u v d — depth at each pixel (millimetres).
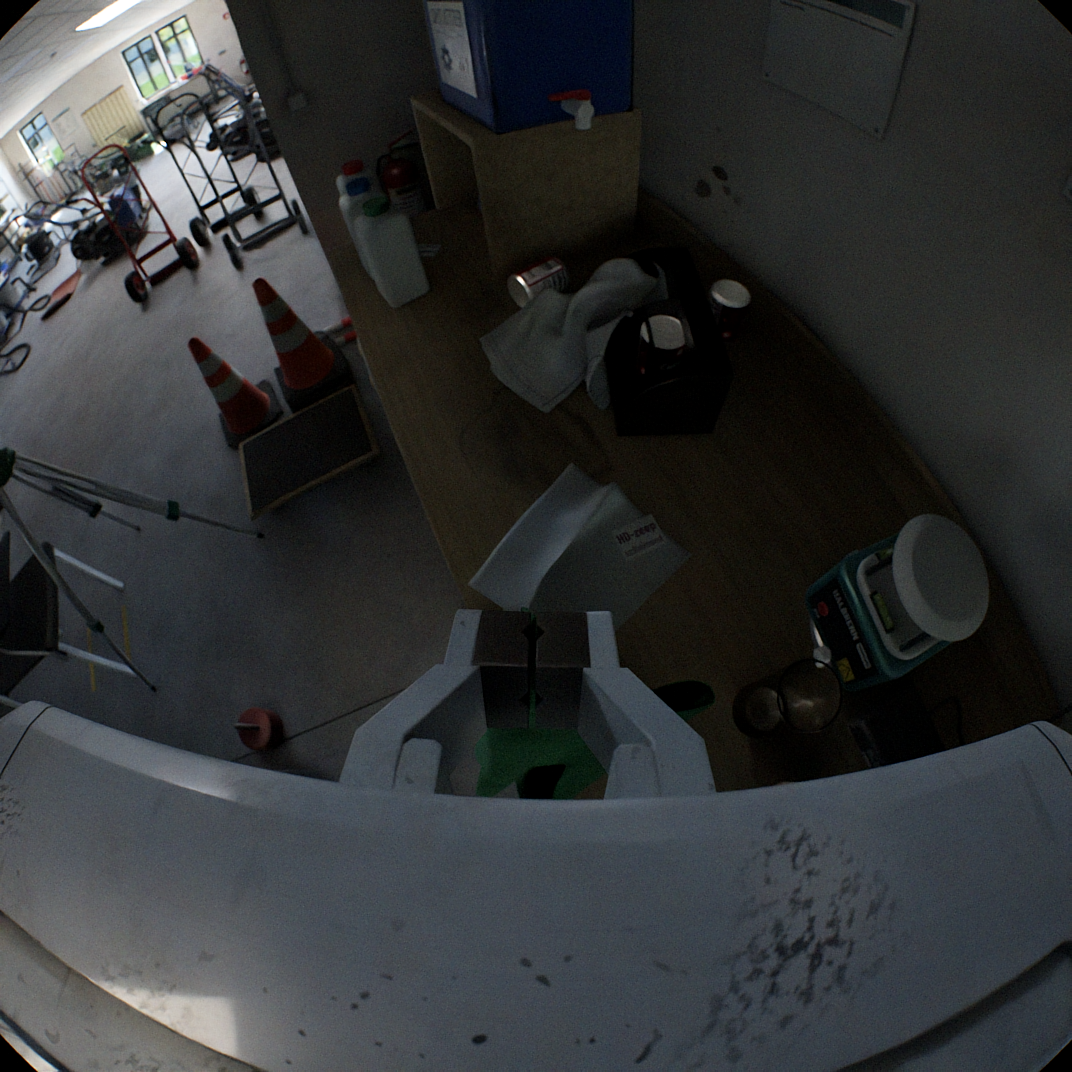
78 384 2336
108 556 1745
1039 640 434
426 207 1756
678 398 620
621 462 684
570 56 489
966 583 363
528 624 93
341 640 1535
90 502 1352
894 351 537
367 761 65
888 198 411
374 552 1653
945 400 489
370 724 71
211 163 3819
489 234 757
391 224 699
